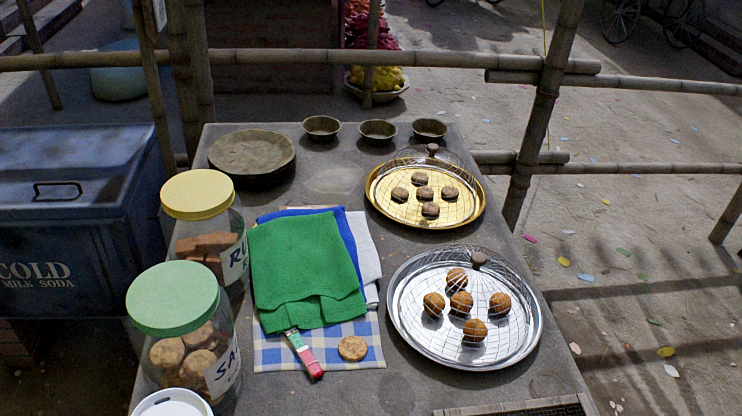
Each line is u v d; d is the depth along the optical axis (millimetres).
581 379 751
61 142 1392
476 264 760
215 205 713
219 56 1567
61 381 1565
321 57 1615
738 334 1929
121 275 1329
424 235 1000
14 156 1320
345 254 876
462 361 756
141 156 1365
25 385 1534
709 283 2171
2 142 1374
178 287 585
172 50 1464
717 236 2380
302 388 711
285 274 847
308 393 706
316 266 872
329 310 815
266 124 1310
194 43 1345
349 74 3406
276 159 1113
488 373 753
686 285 2154
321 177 1134
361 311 817
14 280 1292
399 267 924
